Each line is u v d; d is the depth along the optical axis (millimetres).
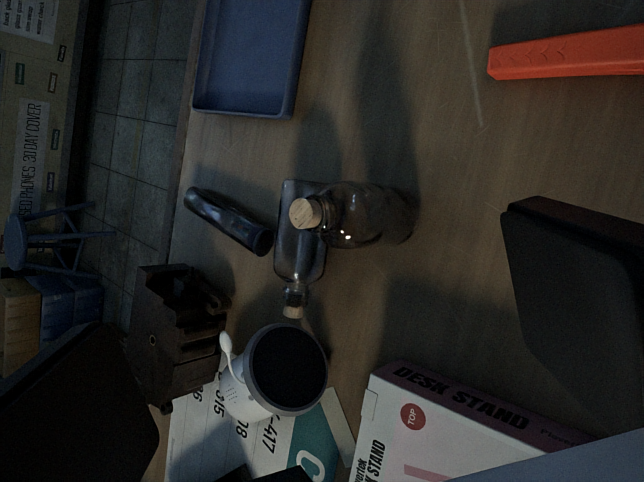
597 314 55
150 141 2122
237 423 398
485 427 221
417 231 286
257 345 305
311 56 338
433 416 239
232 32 389
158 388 383
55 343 78
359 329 315
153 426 92
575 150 229
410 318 290
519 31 244
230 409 349
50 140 2413
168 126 2026
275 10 356
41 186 2439
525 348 246
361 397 315
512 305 250
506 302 252
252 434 386
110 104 2368
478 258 262
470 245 265
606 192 220
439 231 277
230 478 377
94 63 2487
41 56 2260
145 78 2146
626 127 214
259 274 376
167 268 413
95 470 70
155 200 2101
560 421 235
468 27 262
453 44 269
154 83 2096
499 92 252
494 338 257
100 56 2441
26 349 2161
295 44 331
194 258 432
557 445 210
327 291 332
